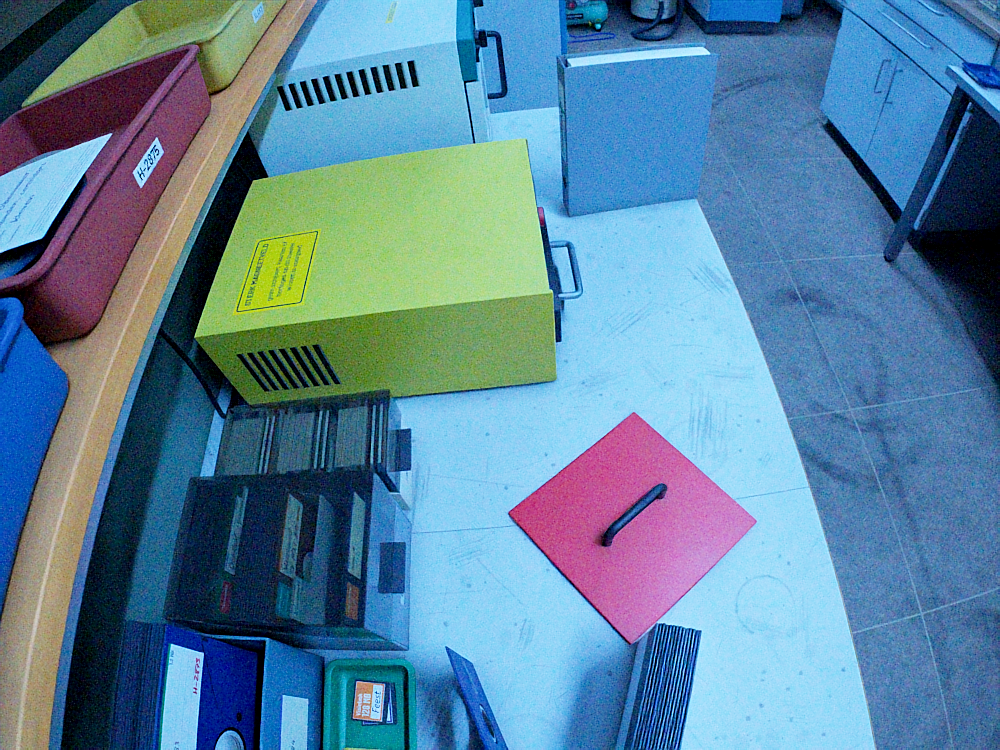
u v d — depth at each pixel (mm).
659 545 572
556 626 540
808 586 529
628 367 716
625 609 537
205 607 445
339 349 629
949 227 1708
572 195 859
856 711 444
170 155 330
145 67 359
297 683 465
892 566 1182
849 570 1197
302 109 726
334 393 701
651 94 730
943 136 1330
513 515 610
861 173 2062
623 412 679
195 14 543
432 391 709
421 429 693
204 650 404
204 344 605
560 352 740
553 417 685
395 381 687
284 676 444
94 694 416
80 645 418
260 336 601
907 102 1616
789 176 2072
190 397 692
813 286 1726
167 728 332
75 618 205
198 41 364
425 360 656
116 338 253
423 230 653
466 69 700
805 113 2353
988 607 1066
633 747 363
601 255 838
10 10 359
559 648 527
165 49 364
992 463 1284
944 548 1180
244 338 602
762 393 672
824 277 1744
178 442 652
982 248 1763
